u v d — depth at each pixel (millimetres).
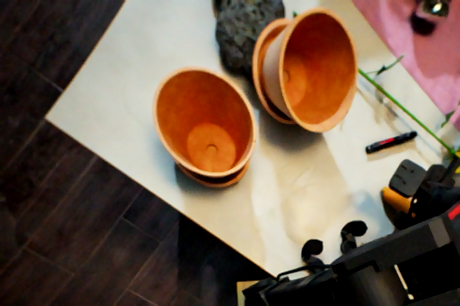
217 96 548
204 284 1492
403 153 721
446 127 737
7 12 1283
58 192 1348
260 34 589
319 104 615
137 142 607
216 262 1494
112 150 601
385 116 704
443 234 281
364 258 308
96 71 588
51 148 1333
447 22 714
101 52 587
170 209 1433
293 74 622
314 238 694
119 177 1384
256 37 587
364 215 715
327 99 606
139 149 609
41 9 1300
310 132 672
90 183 1366
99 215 1382
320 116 600
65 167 1346
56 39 1313
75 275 1384
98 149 596
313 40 571
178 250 1455
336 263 327
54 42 1312
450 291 294
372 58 687
